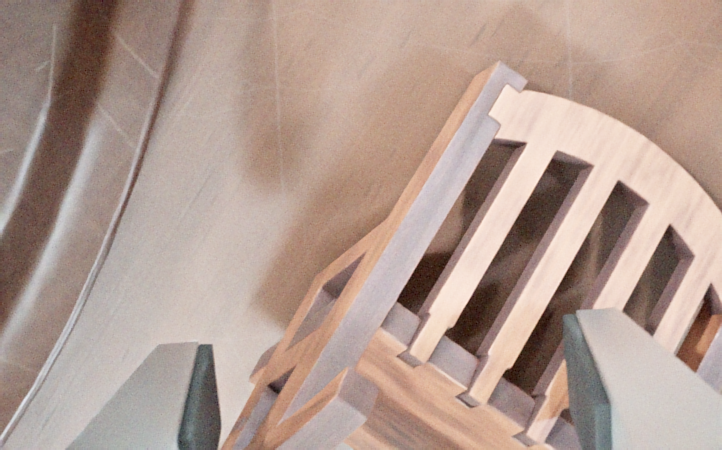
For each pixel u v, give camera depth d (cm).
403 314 21.7
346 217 24.4
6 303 24.1
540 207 24.1
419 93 23.5
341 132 23.9
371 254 22.1
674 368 19.6
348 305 21.4
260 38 23.4
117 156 22.7
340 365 21.1
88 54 22.7
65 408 26.1
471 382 21.8
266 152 24.1
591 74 23.2
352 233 24.5
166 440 18.7
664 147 23.6
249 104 23.8
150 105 22.2
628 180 22.8
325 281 23.8
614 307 22.1
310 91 23.6
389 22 23.2
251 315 25.1
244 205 24.4
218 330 25.3
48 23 23.1
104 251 23.2
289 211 24.4
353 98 23.6
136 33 22.0
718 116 23.3
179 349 21.9
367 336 21.3
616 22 22.9
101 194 22.9
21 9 23.0
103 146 22.7
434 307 21.6
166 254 24.8
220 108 23.8
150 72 22.1
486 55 23.2
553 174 23.9
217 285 25.0
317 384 21.0
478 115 22.2
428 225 21.8
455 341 25.1
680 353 23.6
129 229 24.7
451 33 23.2
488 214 22.1
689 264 23.0
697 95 23.2
